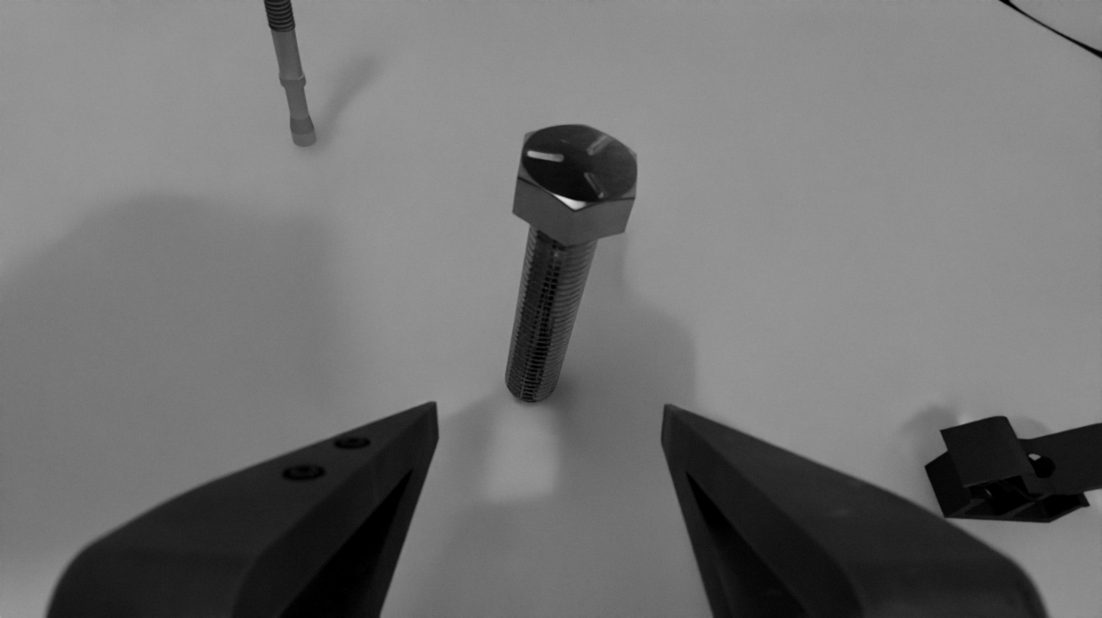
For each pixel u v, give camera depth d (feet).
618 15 1.341
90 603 0.222
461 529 0.662
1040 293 1.009
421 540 0.650
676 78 1.230
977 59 1.448
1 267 0.770
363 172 0.954
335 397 0.731
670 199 1.018
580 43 1.255
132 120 0.949
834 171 1.124
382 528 0.385
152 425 0.682
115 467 0.651
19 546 0.597
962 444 0.694
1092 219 1.146
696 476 0.398
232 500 0.281
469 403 0.750
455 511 0.673
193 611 0.221
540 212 0.507
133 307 0.763
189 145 0.935
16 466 0.638
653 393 0.796
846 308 0.930
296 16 1.169
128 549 0.236
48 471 0.640
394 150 0.993
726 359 0.844
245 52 1.084
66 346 0.721
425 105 1.070
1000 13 1.610
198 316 0.768
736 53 1.317
